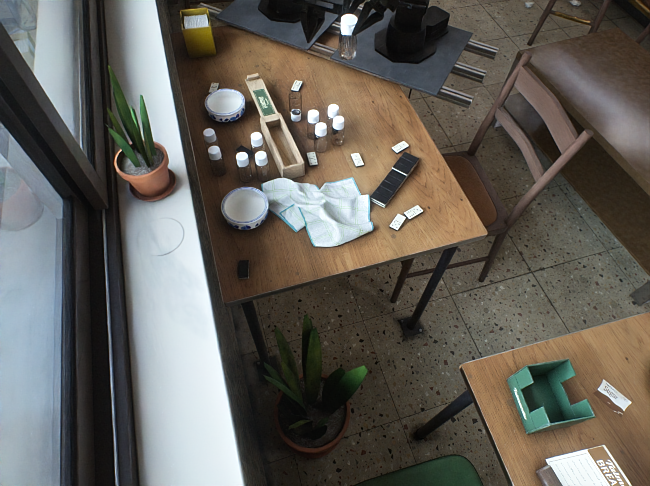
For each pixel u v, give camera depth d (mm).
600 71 2013
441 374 1692
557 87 1942
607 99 1909
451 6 3065
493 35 2896
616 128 1813
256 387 1645
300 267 1076
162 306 822
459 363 1717
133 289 839
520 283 1915
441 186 1227
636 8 3018
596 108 1876
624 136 1790
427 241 1128
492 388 934
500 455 866
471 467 1126
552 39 2892
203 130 1315
